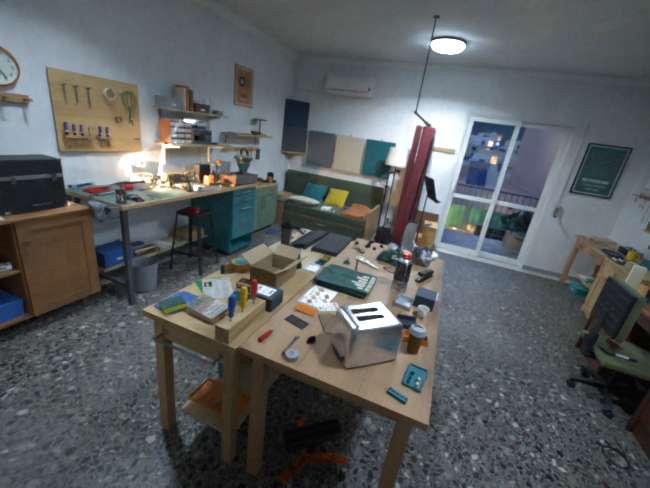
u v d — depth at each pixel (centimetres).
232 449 153.6
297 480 152.1
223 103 395.5
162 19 294.4
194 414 156.0
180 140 321.9
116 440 157.9
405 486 156.6
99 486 138.3
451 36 333.9
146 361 209.1
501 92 441.4
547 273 482.2
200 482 145.4
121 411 173.0
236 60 398.1
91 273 246.3
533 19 265.1
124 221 239.1
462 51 378.8
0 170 187.4
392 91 492.6
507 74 431.6
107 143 272.9
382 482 121.5
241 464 155.5
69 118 241.9
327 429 154.0
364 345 118.2
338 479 155.2
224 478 148.4
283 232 233.8
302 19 350.1
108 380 190.8
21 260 202.4
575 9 237.9
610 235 439.3
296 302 161.0
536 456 182.9
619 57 322.3
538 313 356.1
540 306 374.1
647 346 240.2
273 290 158.3
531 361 268.9
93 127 259.3
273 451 163.9
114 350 214.2
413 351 133.7
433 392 219.1
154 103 307.9
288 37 430.6
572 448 191.6
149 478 144.0
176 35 311.9
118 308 257.9
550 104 425.0
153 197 263.9
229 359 132.9
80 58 241.4
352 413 193.1
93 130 259.9
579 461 183.8
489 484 163.5
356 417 190.8
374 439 178.6
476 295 378.0
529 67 403.2
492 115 452.8
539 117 433.4
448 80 460.8
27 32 209.8
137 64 283.1
